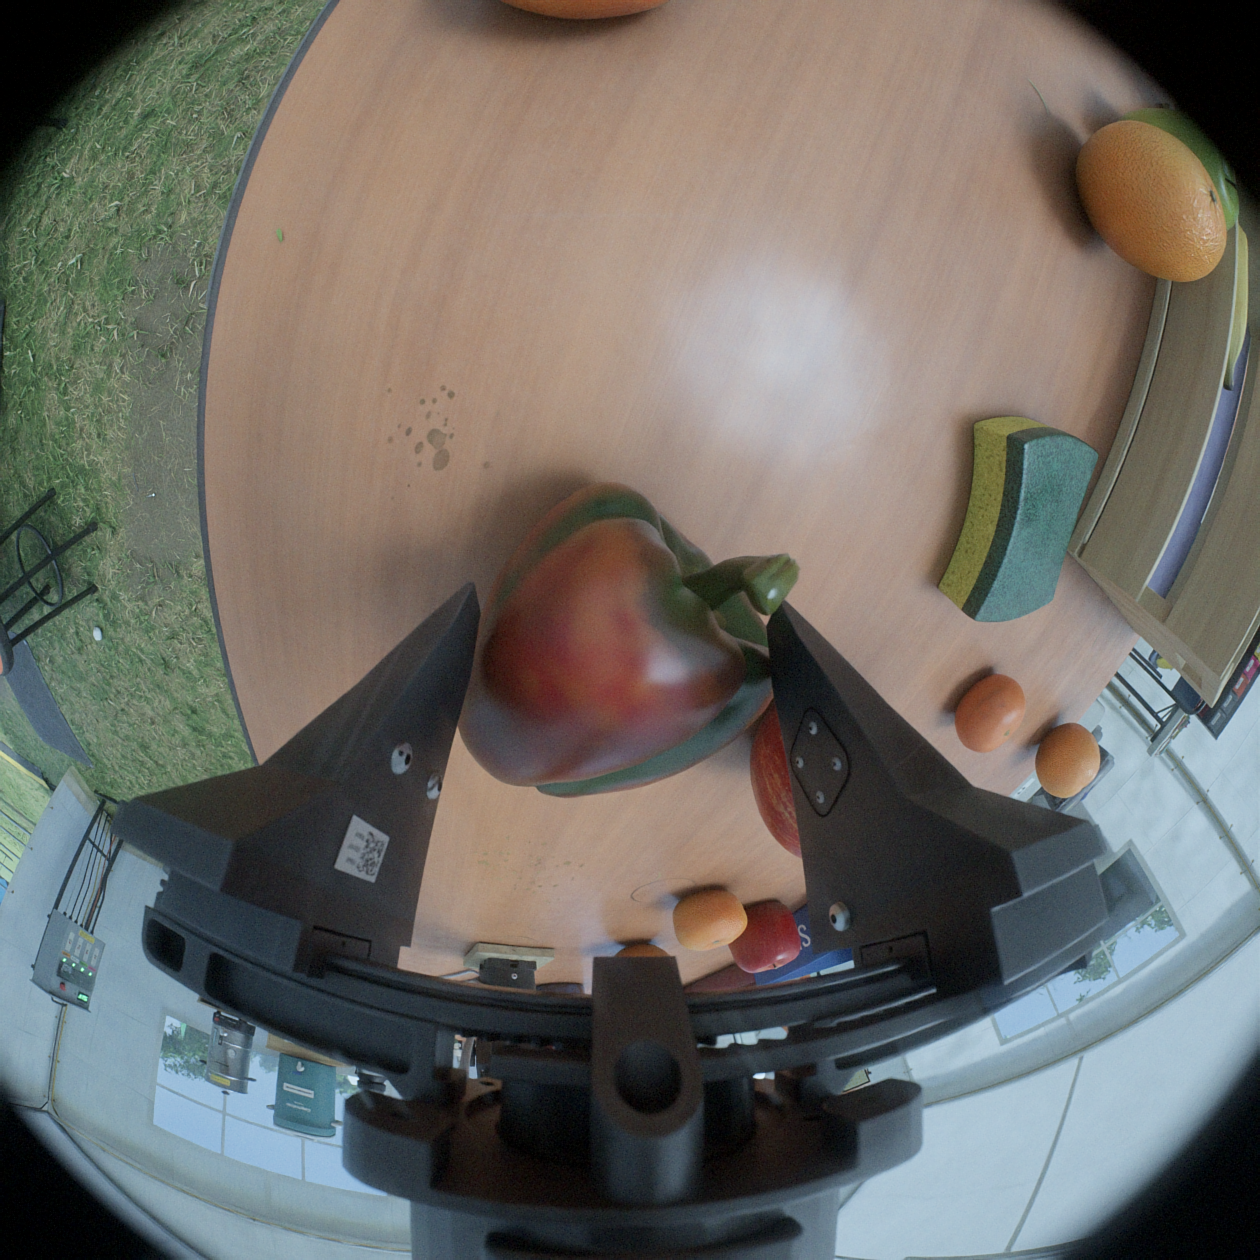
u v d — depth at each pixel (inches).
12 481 16.78
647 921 14.43
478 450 4.66
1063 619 8.12
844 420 4.89
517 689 3.53
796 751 3.56
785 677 3.74
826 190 3.08
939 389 4.64
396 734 2.68
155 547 28.76
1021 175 2.30
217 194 13.06
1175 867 34.41
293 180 2.26
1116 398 4.50
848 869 2.71
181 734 43.27
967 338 4.16
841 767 2.89
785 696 3.75
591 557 3.20
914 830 2.08
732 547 5.82
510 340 3.99
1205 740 36.17
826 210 3.25
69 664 32.74
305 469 4.36
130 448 22.63
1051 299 3.56
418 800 3.07
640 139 2.73
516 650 3.53
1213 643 2.97
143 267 13.80
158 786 49.34
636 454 4.94
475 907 12.05
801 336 4.23
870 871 2.45
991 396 4.68
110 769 46.22
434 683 3.18
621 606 3.03
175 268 15.44
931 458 5.28
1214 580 2.96
